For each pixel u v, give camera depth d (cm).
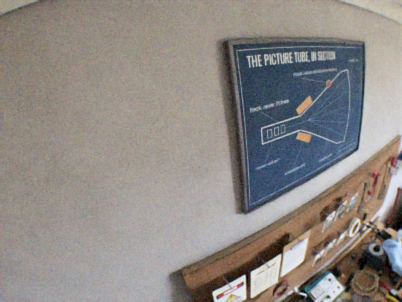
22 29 26.5
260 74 48.0
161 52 38.4
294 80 52.9
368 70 69.7
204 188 53.1
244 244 64.6
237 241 65.9
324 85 58.7
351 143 77.0
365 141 84.9
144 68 38.2
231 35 42.7
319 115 61.8
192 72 42.3
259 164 57.1
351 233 97.8
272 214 68.8
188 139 46.9
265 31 45.6
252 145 53.9
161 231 52.2
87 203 42.0
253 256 68.6
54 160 36.5
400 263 93.7
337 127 68.5
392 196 151.5
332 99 62.5
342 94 64.3
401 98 96.7
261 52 46.1
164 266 56.9
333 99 62.7
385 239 123.3
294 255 72.8
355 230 100.4
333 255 110.1
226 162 53.2
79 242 43.9
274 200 66.6
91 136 38.3
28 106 31.5
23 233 37.5
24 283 40.5
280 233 70.7
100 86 36.0
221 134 50.0
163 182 47.9
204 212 55.8
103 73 35.5
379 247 107.0
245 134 51.8
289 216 71.6
